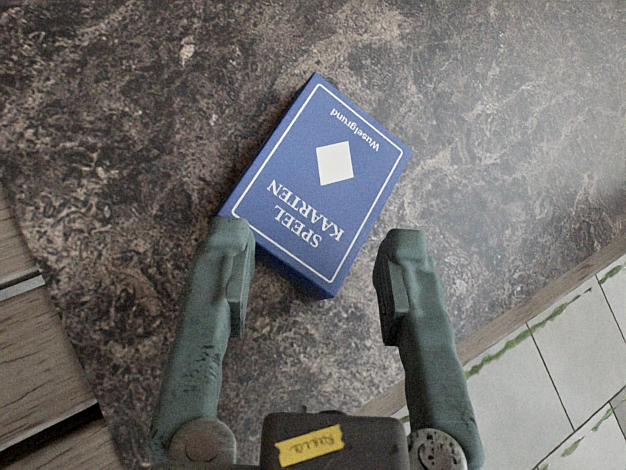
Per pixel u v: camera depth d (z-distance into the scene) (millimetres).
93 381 209
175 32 253
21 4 226
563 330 1320
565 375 1294
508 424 1196
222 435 143
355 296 264
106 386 211
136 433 212
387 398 262
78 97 228
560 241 330
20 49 222
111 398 211
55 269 212
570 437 1262
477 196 309
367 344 261
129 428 211
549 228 328
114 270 221
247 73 264
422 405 159
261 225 230
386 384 261
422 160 298
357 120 261
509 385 1218
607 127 371
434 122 307
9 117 216
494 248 307
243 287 188
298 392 242
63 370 208
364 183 256
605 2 401
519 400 1221
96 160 226
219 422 146
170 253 231
